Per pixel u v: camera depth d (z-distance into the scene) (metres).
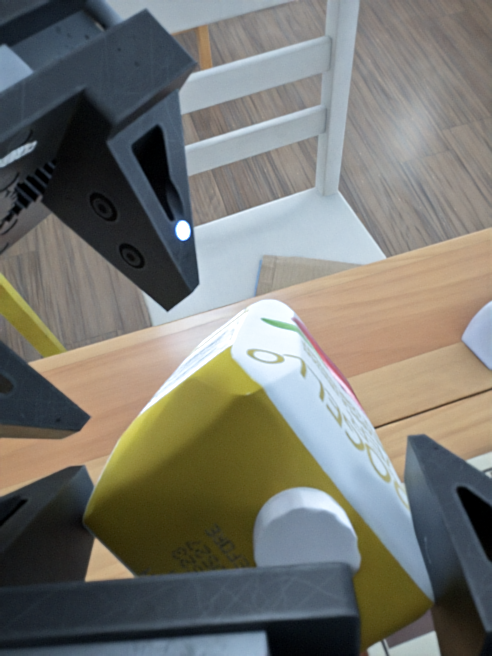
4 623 0.066
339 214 0.878
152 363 0.453
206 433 0.108
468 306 0.473
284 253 0.845
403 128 1.580
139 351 0.458
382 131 1.576
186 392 0.127
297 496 0.105
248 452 0.108
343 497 0.111
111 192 0.119
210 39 1.776
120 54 0.108
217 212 1.450
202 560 0.113
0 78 0.094
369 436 0.157
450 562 0.097
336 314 0.471
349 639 0.066
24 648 0.066
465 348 0.455
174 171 0.124
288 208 0.885
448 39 1.758
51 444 0.423
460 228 1.414
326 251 0.845
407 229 1.415
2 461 0.417
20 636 0.064
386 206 1.451
